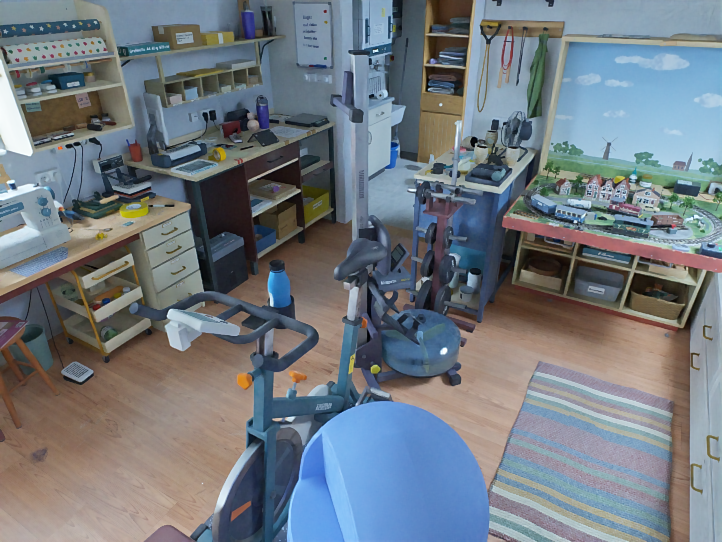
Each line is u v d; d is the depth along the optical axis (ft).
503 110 10.833
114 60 8.802
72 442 7.636
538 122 10.578
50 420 8.025
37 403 8.353
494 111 10.940
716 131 9.075
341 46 12.079
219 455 7.408
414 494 3.065
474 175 9.246
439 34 16.824
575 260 10.535
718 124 9.014
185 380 8.814
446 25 17.075
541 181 10.176
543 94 10.284
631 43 8.671
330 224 14.462
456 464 3.309
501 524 6.412
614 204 8.565
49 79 8.426
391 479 3.100
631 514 6.526
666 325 9.985
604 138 10.059
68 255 7.805
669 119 9.357
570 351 9.433
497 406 8.225
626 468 7.146
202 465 7.256
